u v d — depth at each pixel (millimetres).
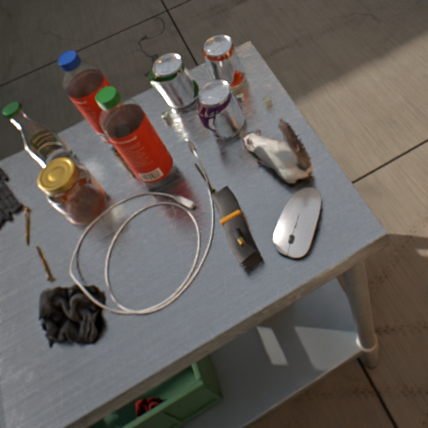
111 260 750
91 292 709
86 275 741
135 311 683
